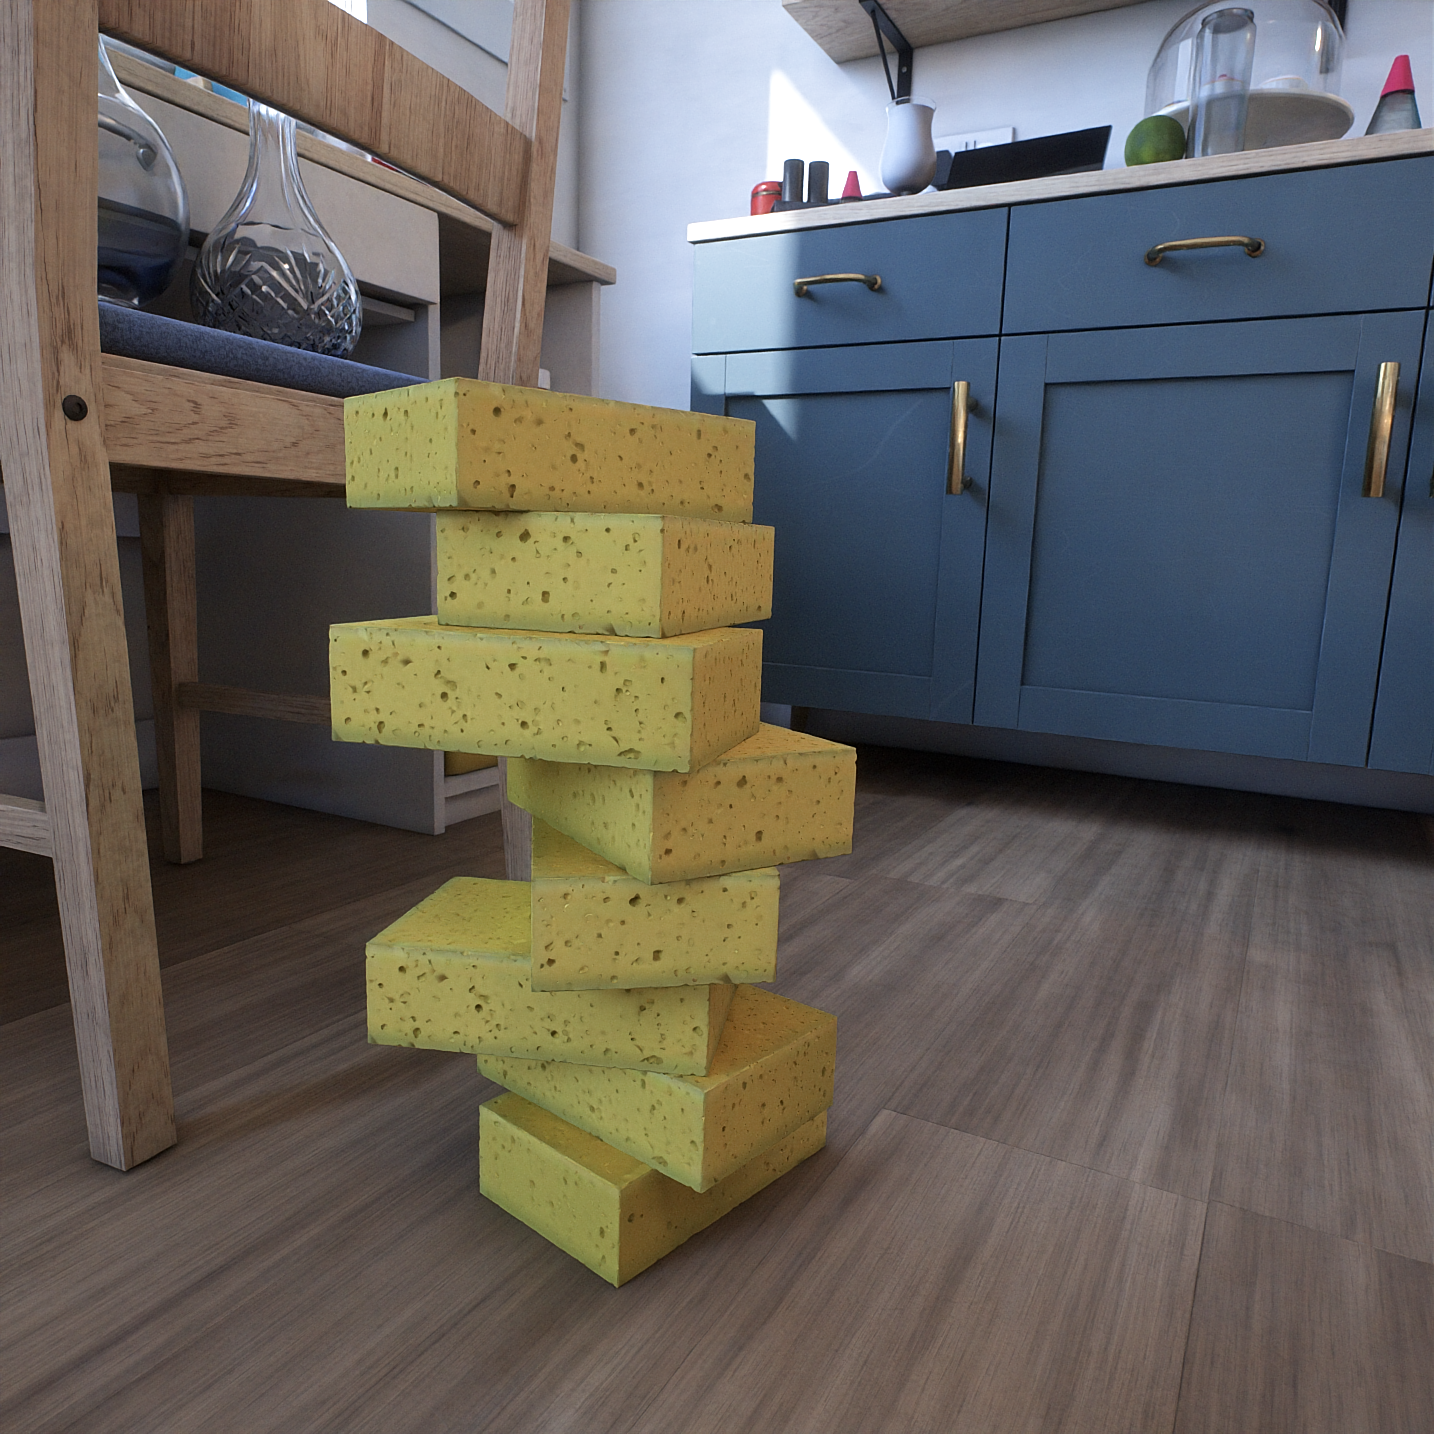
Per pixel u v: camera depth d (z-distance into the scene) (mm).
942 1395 446
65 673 542
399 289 1101
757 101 1919
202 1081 680
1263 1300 511
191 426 608
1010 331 1357
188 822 1115
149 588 1072
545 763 538
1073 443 1345
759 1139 525
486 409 438
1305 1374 465
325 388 746
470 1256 523
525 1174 544
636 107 2037
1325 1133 664
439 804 1261
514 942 519
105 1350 455
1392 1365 472
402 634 454
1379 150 1146
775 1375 454
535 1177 538
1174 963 938
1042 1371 461
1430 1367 471
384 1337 468
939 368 1407
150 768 1432
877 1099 687
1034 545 1384
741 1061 514
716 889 468
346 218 1033
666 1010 495
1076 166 1563
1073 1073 730
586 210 2119
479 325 1514
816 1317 489
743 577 549
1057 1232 557
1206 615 1297
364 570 1260
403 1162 599
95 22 515
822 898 1081
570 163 2089
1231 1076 734
